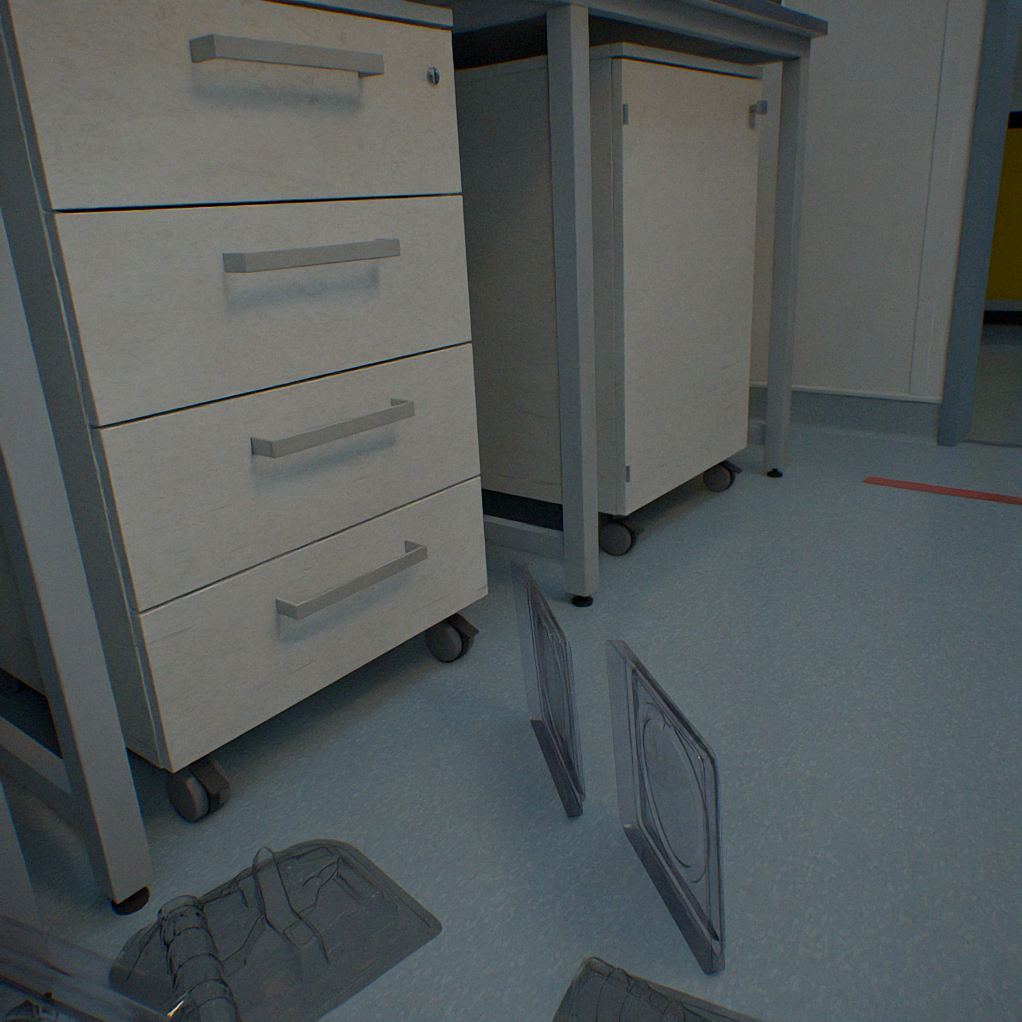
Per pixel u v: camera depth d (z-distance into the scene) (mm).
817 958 734
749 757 998
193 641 868
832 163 2097
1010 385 2681
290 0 836
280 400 902
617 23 1429
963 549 1522
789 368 1875
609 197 1351
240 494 883
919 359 2101
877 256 2095
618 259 1374
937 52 1900
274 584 936
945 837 861
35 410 672
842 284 2164
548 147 1391
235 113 808
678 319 1540
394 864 865
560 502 1590
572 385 1265
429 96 993
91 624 737
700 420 1676
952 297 2022
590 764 1001
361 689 1184
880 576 1436
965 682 1122
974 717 1049
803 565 1494
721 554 1557
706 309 1617
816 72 2060
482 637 1307
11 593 1006
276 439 865
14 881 671
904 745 1004
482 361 1607
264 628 935
